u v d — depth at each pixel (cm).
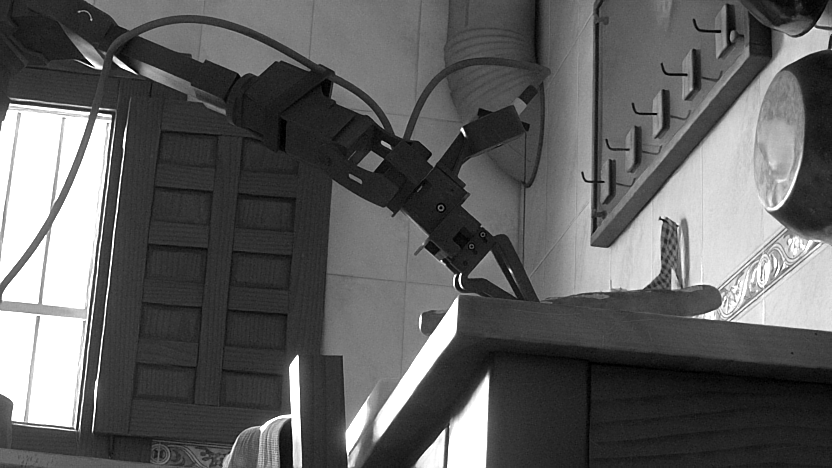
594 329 97.7
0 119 152.0
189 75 145.7
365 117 143.0
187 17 138.8
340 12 404.9
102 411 356.0
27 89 382.2
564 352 98.6
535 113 380.9
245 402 360.3
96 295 369.1
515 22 388.5
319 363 136.1
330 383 135.8
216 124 380.8
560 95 366.9
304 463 133.1
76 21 147.3
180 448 363.6
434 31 407.6
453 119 400.7
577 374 99.3
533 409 98.1
